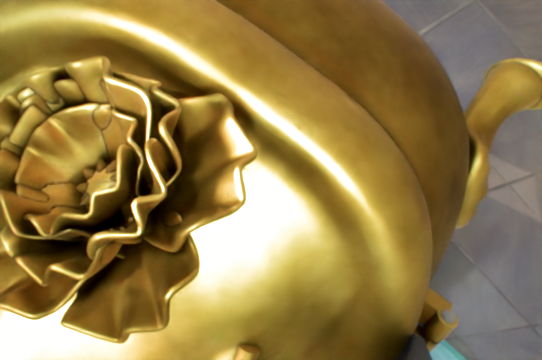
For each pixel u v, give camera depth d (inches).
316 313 6.99
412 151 7.13
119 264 6.51
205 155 6.39
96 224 6.35
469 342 106.78
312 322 7.01
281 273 6.82
